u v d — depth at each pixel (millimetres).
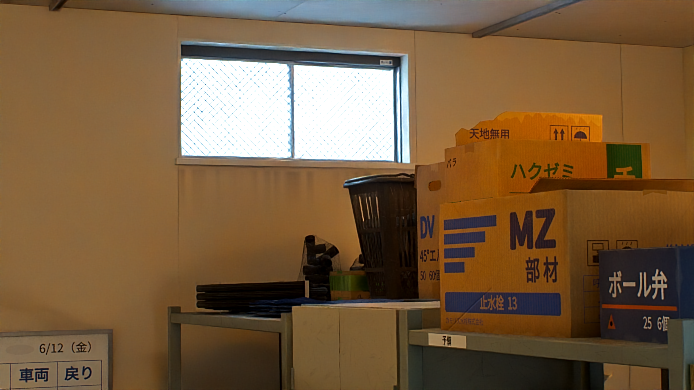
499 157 3241
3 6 4331
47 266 4332
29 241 4315
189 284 4514
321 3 4408
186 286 4509
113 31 4468
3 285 4274
